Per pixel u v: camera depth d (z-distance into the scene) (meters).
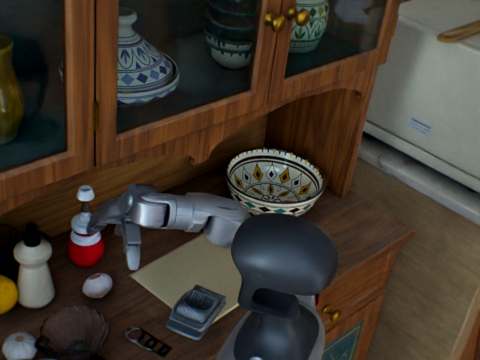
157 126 1.156
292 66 1.351
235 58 1.230
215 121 1.253
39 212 1.472
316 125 1.765
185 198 1.211
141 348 1.296
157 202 1.183
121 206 1.241
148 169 1.647
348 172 1.738
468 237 1.847
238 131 1.821
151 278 1.456
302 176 1.759
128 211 1.232
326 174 1.793
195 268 1.497
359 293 1.719
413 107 1.891
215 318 1.381
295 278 0.887
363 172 2.037
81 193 1.376
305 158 1.753
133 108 1.237
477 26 1.832
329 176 1.787
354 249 1.613
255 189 1.752
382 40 1.522
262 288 1.006
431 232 1.928
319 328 1.048
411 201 1.944
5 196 1.003
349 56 1.478
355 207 1.755
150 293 1.419
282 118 1.844
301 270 0.885
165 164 1.681
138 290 1.422
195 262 1.513
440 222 1.896
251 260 0.900
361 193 2.067
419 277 2.009
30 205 1.446
